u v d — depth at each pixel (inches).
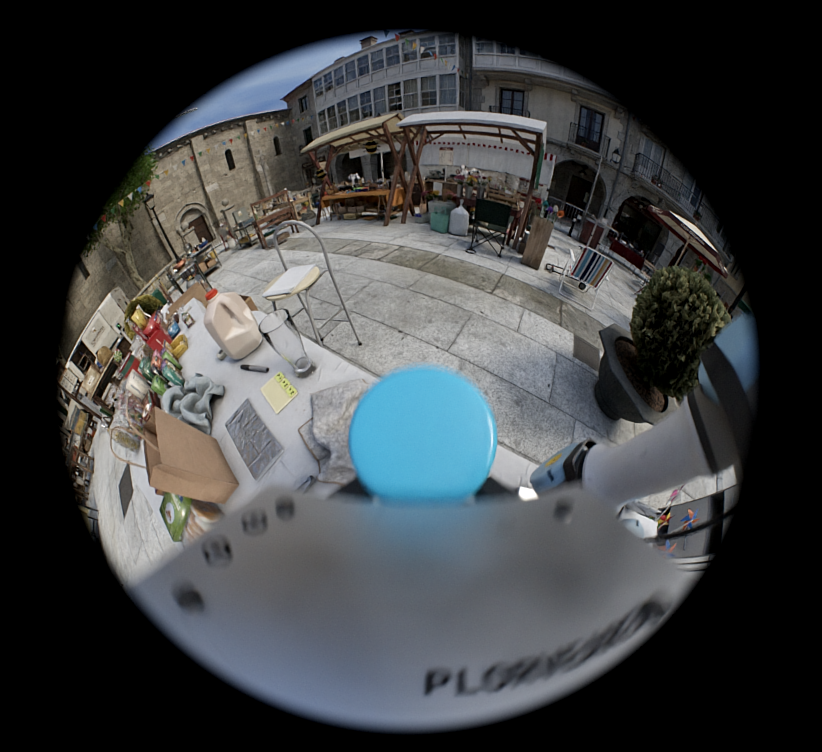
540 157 55.56
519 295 78.14
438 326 66.40
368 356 60.07
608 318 73.67
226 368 21.48
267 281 96.88
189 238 152.17
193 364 22.55
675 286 14.59
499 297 76.69
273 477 14.42
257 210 232.52
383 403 3.24
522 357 58.70
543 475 7.75
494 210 79.00
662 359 22.13
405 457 2.94
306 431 16.69
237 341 19.46
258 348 23.04
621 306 83.15
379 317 69.75
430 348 61.09
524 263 96.57
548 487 7.35
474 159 159.80
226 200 169.15
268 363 21.46
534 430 45.79
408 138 81.34
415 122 63.63
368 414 3.20
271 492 2.11
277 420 17.44
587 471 5.76
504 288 80.74
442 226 118.01
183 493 8.09
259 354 22.41
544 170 125.43
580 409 47.83
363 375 20.03
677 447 2.20
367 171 315.51
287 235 156.31
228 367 21.55
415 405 3.18
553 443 43.39
